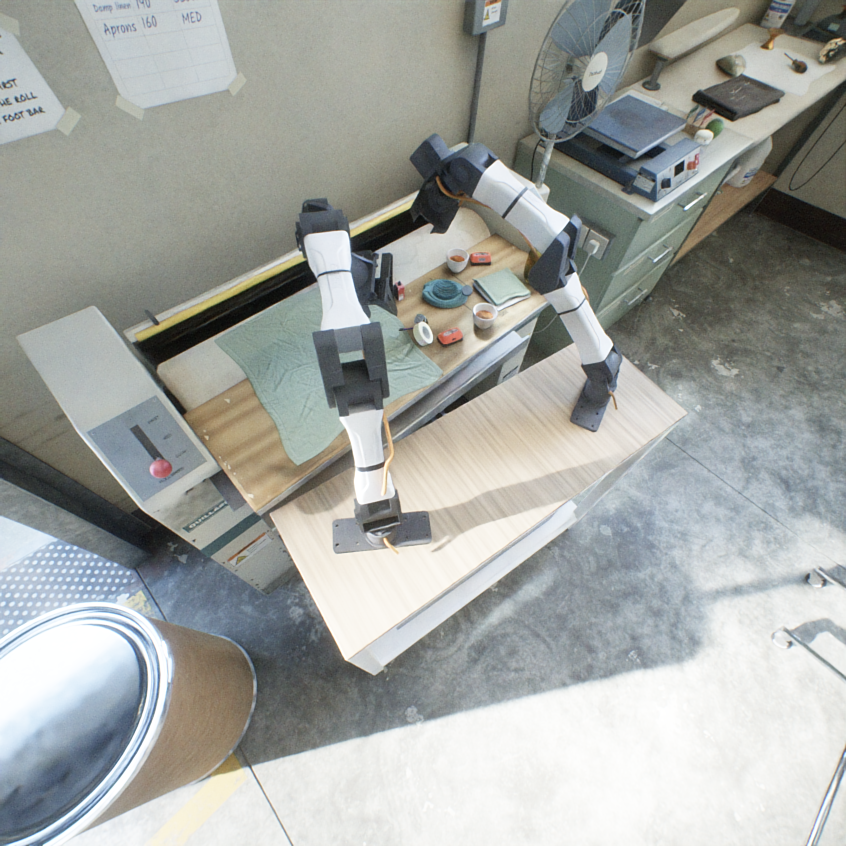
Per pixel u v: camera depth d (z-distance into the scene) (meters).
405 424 1.331
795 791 1.433
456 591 1.538
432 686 1.514
